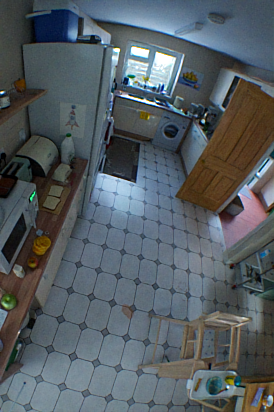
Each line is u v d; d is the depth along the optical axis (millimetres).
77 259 1992
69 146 1296
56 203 1189
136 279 1859
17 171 1121
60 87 1050
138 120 3073
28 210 921
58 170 1315
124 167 2876
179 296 1732
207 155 1767
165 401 1151
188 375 1025
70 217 1502
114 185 2629
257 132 1153
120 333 1566
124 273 1899
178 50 1851
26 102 882
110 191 2557
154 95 2863
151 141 3444
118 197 2496
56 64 903
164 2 548
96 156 1486
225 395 601
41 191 1284
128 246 2076
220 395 611
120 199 2476
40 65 931
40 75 999
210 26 643
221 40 841
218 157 1711
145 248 2061
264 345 1230
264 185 2542
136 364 1394
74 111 1189
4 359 724
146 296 1754
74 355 1469
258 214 2455
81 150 1480
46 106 1214
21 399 1234
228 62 1525
